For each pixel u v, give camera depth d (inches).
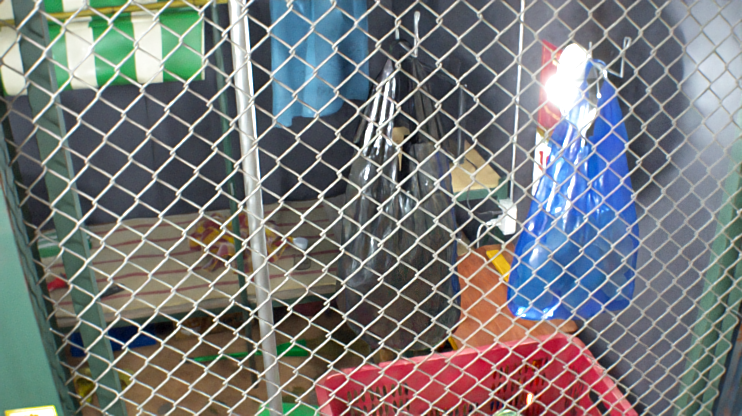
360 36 147.78
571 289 49.57
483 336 84.86
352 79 151.36
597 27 71.02
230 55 144.05
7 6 96.83
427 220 46.75
